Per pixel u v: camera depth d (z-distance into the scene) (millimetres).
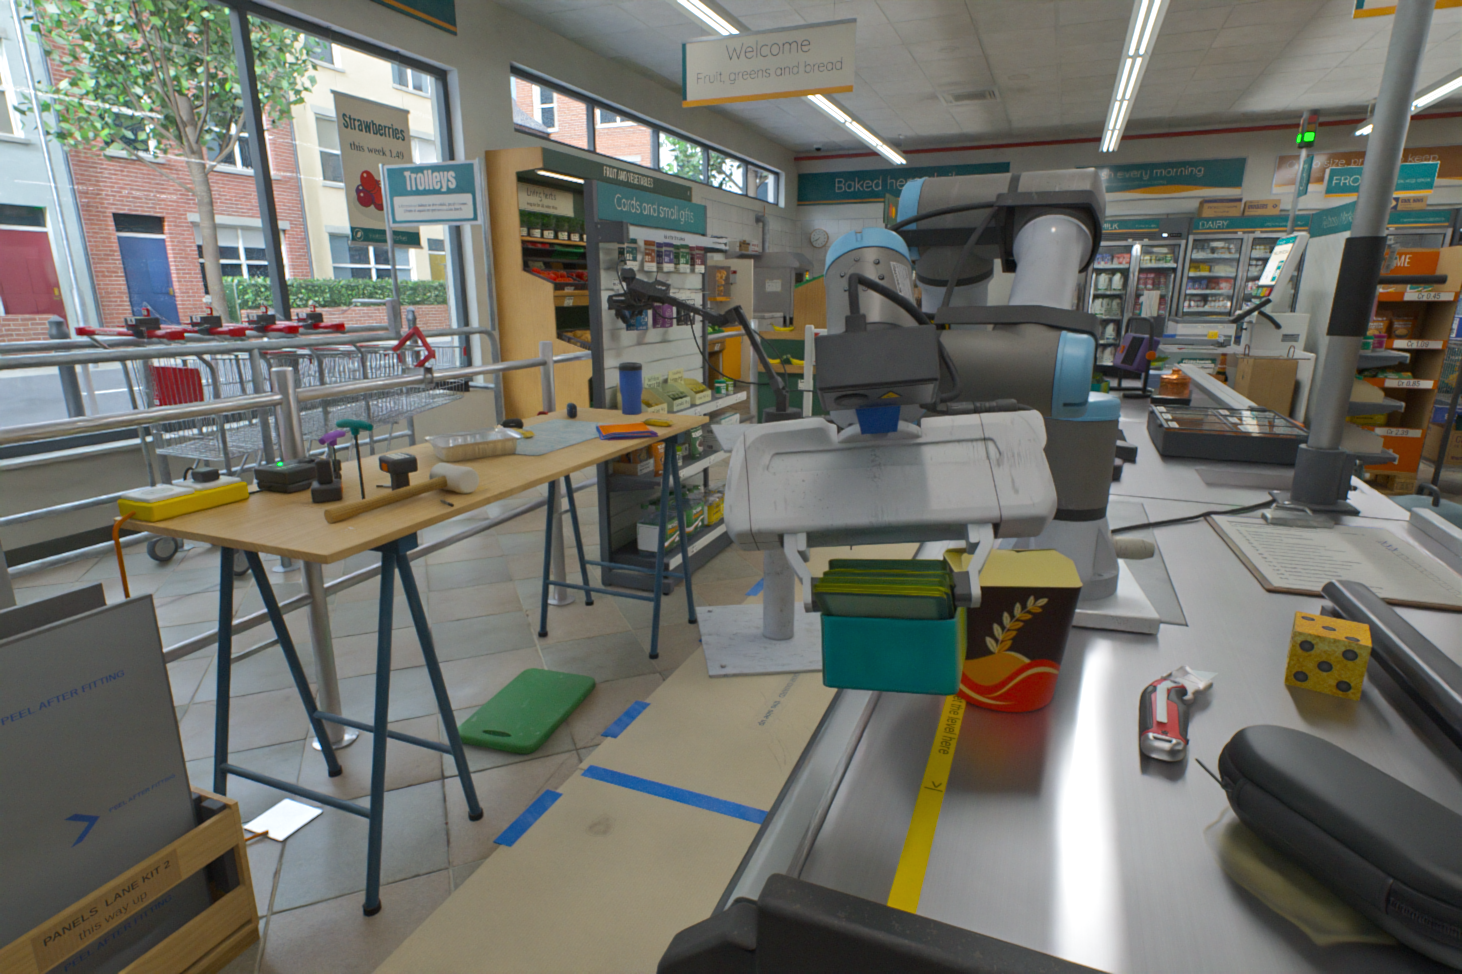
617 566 2880
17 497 3412
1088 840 493
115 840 1279
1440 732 590
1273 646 756
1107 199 10797
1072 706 648
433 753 2064
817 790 507
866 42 6672
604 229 2832
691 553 3279
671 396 3251
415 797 1887
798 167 12286
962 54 7018
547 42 6381
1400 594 869
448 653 2623
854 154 11613
